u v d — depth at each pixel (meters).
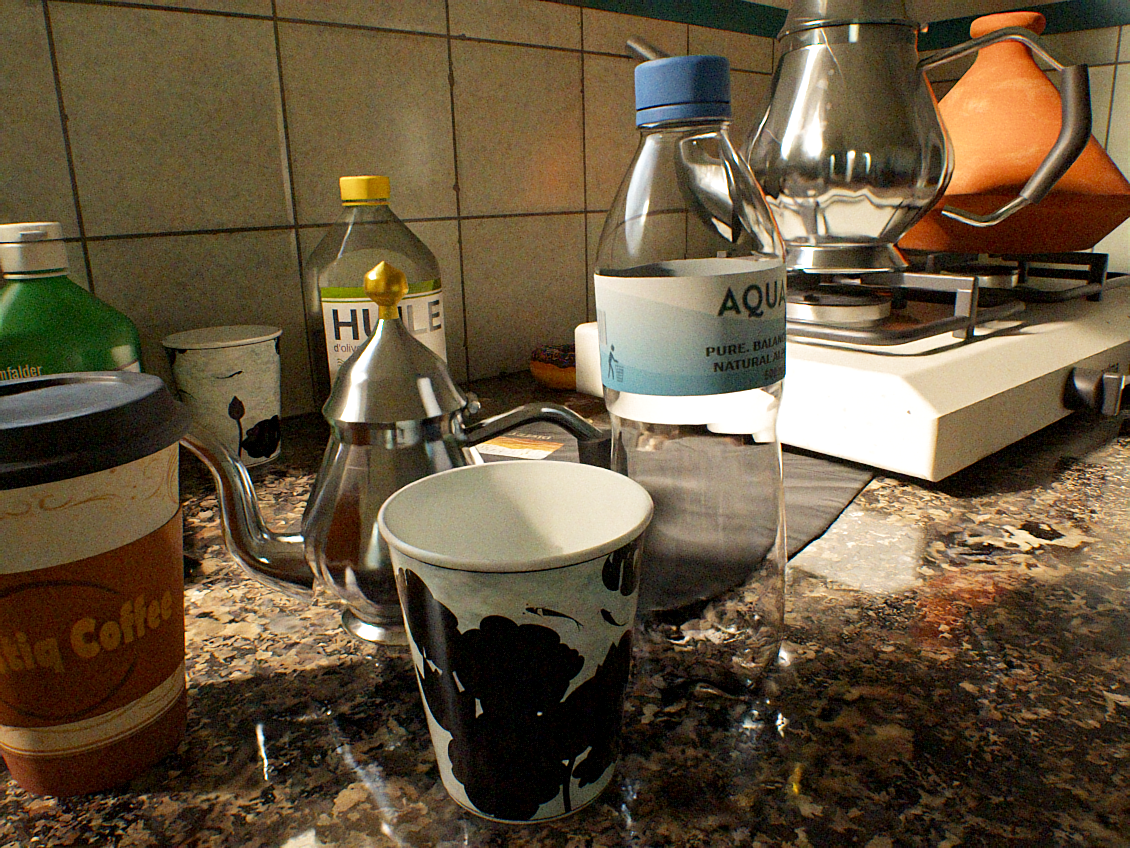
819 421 0.484
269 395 0.532
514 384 0.747
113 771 0.240
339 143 0.636
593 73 0.782
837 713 0.268
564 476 0.258
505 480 0.260
